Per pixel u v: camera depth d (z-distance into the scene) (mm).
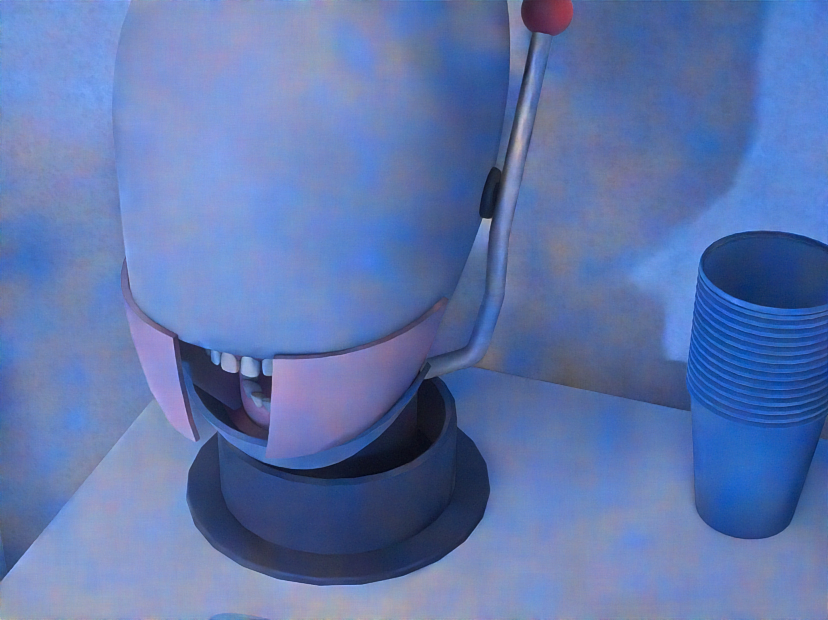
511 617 773
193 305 669
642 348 954
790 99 851
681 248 914
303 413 687
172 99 643
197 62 638
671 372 955
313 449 702
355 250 658
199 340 675
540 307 963
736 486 798
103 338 1086
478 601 781
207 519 822
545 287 955
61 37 980
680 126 878
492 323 743
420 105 649
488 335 747
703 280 761
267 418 751
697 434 802
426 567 800
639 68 869
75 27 973
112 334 1082
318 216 646
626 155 897
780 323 740
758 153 871
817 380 760
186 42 640
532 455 872
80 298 1075
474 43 674
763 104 857
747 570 800
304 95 630
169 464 864
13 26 987
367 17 636
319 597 783
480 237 953
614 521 829
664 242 915
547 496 845
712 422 785
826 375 763
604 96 884
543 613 775
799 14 827
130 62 660
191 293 668
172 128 645
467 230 711
